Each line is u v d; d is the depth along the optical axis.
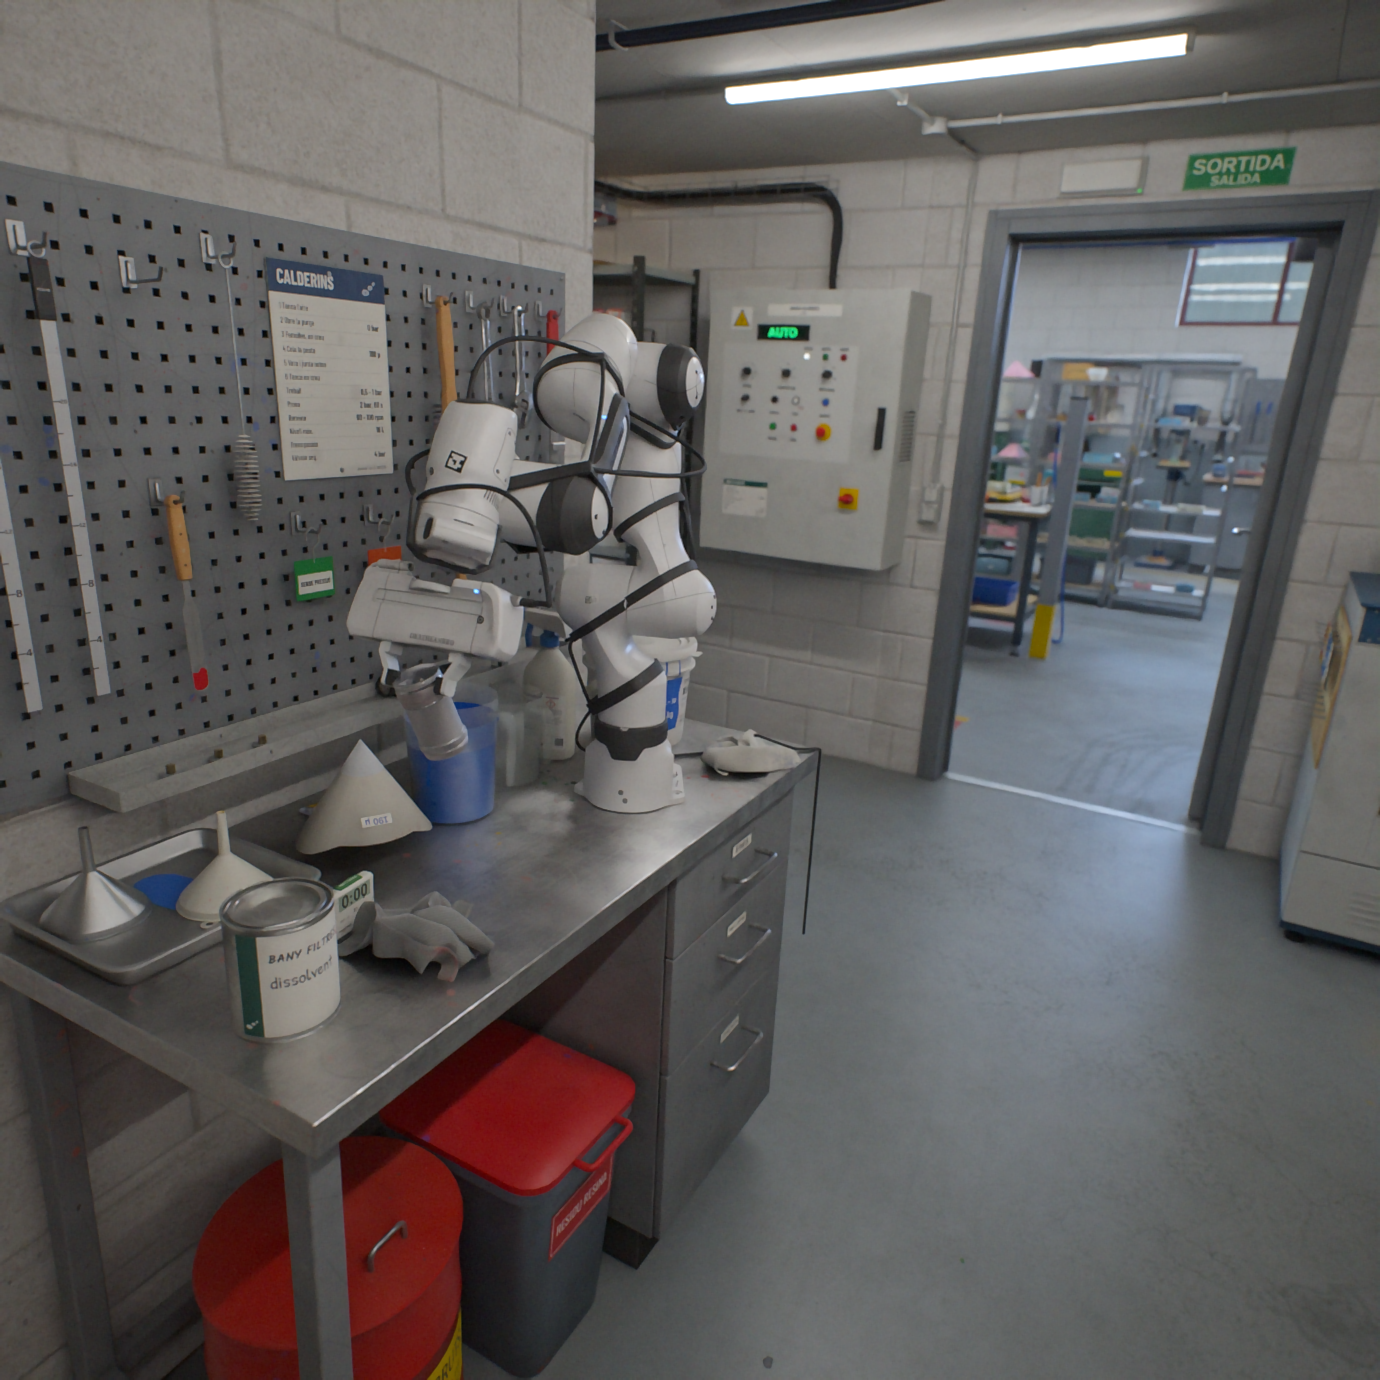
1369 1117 2.341
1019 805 3.978
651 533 1.496
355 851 1.429
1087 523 9.940
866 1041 2.502
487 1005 1.118
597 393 1.225
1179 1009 2.704
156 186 1.248
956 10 2.226
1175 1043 2.561
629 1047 1.697
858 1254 1.895
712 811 1.616
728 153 3.693
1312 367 3.199
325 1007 1.048
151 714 1.370
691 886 1.611
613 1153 1.668
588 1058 1.703
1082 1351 1.735
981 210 3.573
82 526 1.187
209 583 1.382
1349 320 3.126
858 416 3.708
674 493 1.511
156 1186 1.531
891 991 2.713
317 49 1.404
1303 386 3.336
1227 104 2.859
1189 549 10.015
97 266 1.183
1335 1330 1.806
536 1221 1.501
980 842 3.634
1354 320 3.130
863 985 2.733
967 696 5.367
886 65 2.592
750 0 2.218
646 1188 1.759
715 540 4.136
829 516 3.860
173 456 1.304
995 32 2.351
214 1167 1.620
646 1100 1.707
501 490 1.008
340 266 1.471
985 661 6.083
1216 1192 2.093
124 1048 1.061
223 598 1.405
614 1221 1.836
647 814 1.593
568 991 1.738
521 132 1.775
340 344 1.491
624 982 1.666
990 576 8.163
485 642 1.009
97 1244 1.359
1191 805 3.918
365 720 1.532
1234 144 3.174
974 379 3.711
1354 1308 1.852
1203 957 2.961
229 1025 1.048
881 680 4.197
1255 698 3.504
